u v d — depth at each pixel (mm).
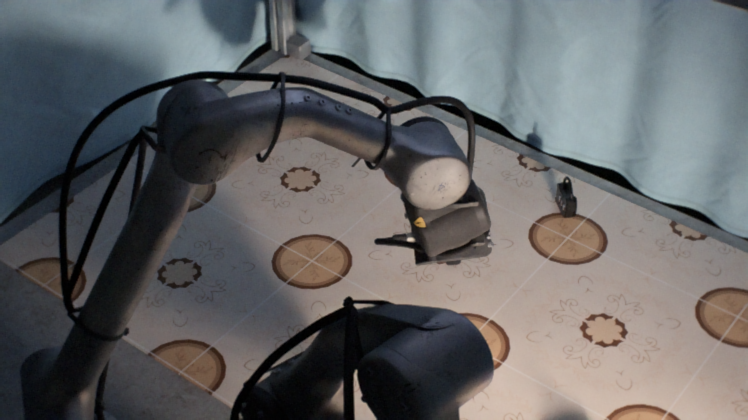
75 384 1139
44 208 1602
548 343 1411
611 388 1357
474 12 1672
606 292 1477
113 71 1636
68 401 1138
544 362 1388
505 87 1706
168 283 1488
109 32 1599
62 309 1456
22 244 1543
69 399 1139
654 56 1510
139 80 1685
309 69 1856
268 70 1854
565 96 1628
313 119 1025
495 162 1677
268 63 1873
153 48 1699
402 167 1078
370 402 802
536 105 1667
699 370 1379
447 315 799
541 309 1454
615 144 1642
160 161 1033
